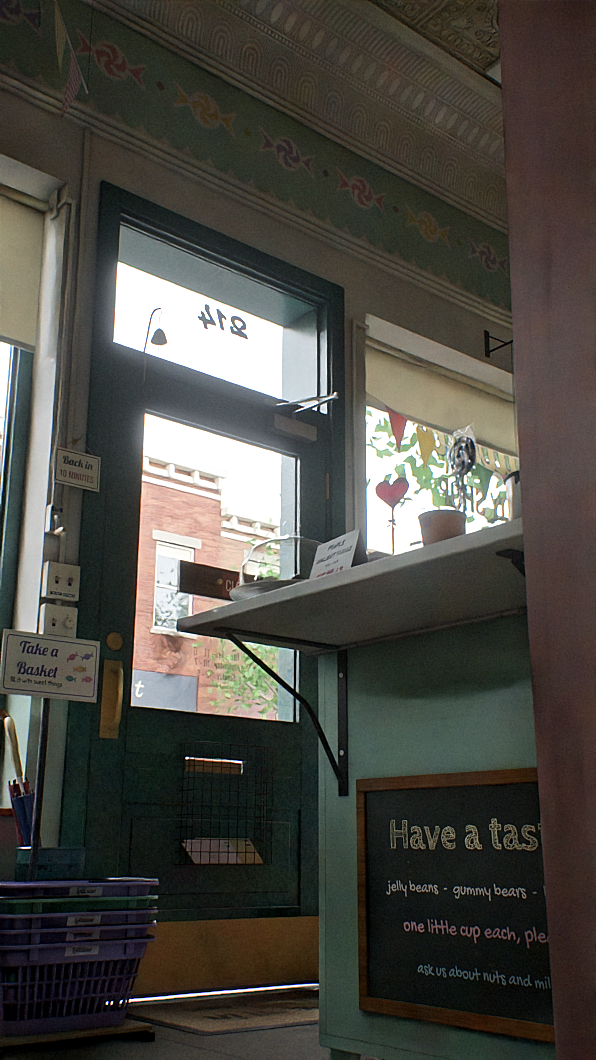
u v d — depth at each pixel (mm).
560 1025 559
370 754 1735
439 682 1644
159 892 3482
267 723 3898
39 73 3881
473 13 4617
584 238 643
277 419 4185
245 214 4385
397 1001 1584
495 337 5301
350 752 1773
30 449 3696
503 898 1472
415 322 4933
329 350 4527
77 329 3726
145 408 3853
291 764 3928
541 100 693
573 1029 553
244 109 4512
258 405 4203
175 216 4119
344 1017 1676
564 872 573
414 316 4937
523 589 1423
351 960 1686
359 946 1663
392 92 4948
